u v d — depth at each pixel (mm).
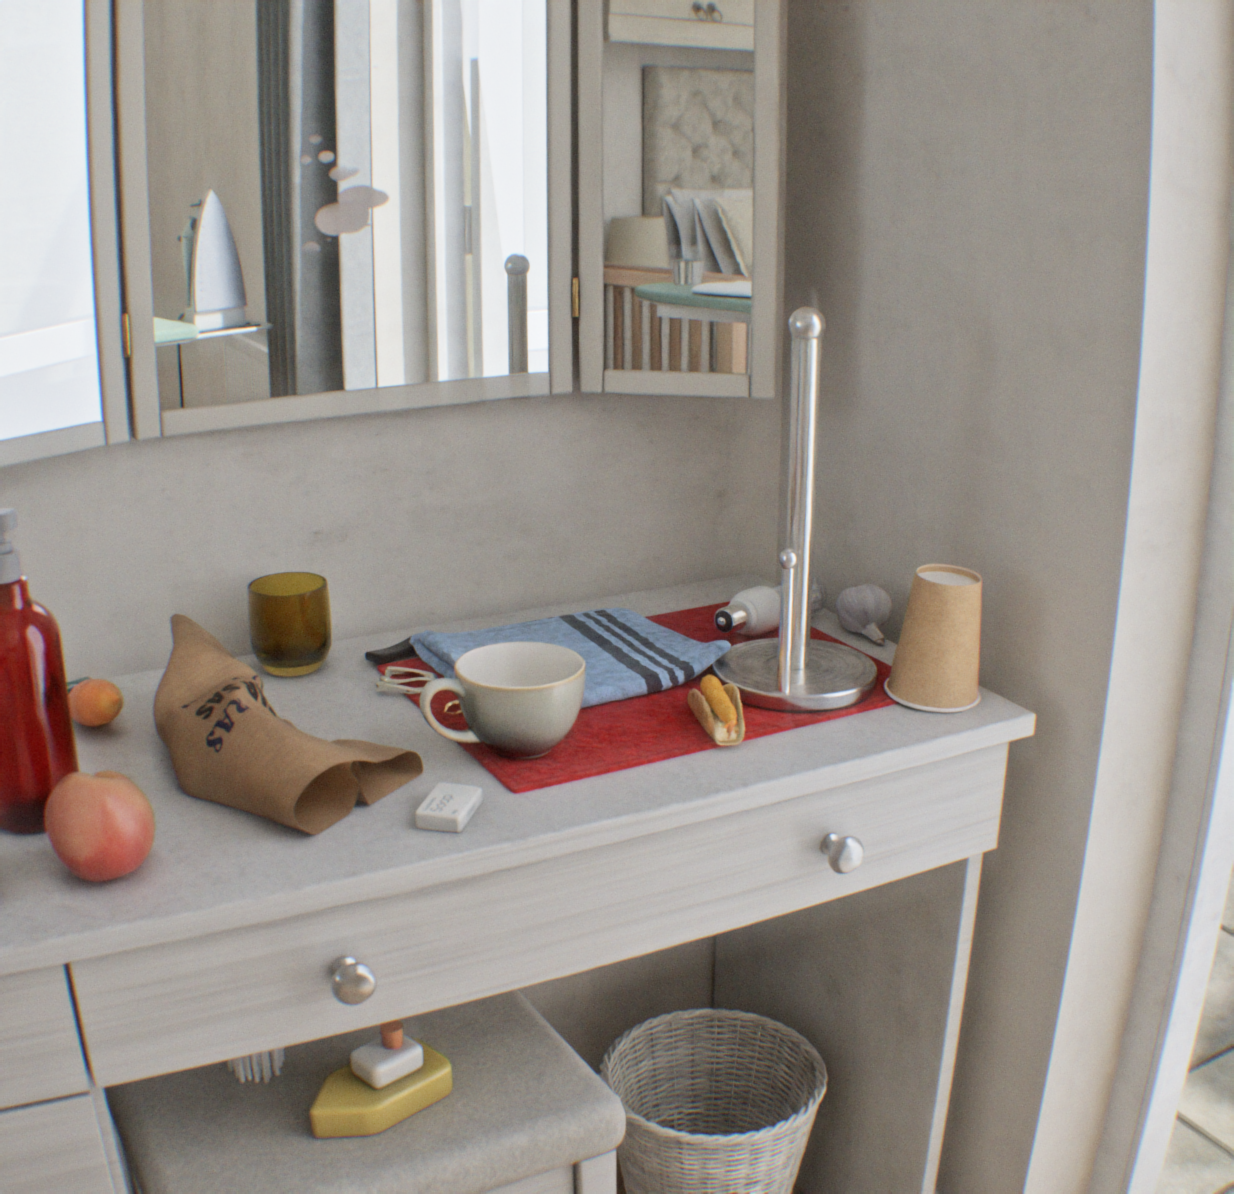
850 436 1550
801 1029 1665
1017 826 1393
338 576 1471
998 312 1310
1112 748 1282
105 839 957
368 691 1338
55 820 957
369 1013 1063
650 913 1158
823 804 1210
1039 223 1240
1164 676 1289
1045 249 1239
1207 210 1153
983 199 1299
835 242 1516
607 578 1619
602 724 1257
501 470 1522
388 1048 1203
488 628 1443
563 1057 1292
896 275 1435
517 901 1095
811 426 1260
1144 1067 1410
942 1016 1413
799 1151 1525
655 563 1642
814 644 1394
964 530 1405
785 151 1567
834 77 1465
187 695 1167
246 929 996
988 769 1293
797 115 1536
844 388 1546
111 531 1348
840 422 1563
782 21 1517
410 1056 1202
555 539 1575
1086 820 1302
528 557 1566
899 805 1253
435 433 1476
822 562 1634
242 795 1075
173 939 955
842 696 1279
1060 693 1313
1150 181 1113
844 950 1561
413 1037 1319
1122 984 1405
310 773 1048
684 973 1841
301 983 1028
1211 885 1353
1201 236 1157
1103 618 1249
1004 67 1238
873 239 1458
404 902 1049
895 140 1397
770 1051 1651
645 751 1203
